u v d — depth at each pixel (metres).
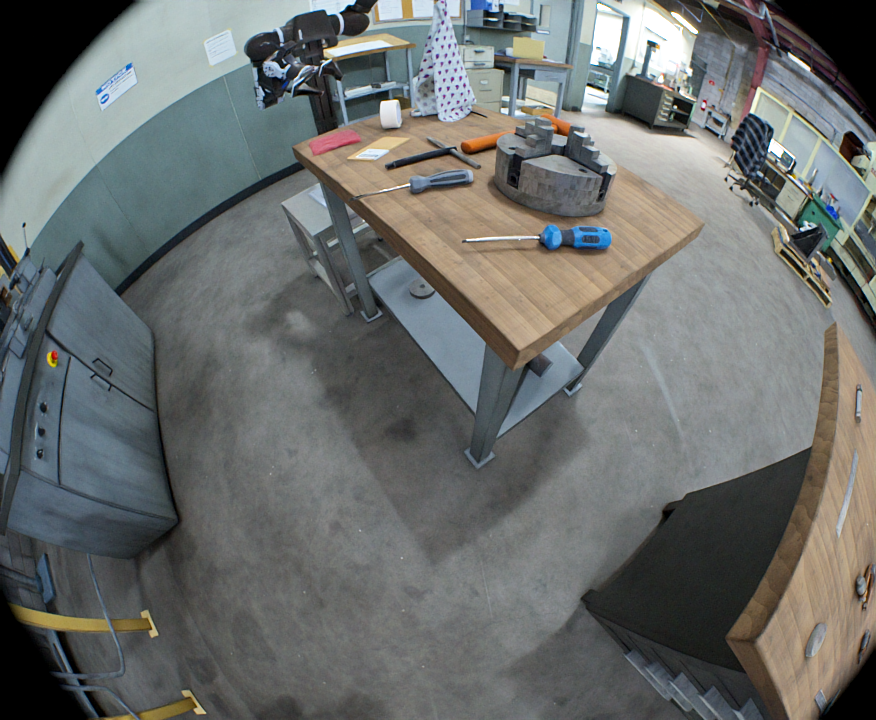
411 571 0.879
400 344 1.263
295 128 1.806
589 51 2.233
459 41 1.738
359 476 1.023
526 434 1.087
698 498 0.742
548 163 0.359
